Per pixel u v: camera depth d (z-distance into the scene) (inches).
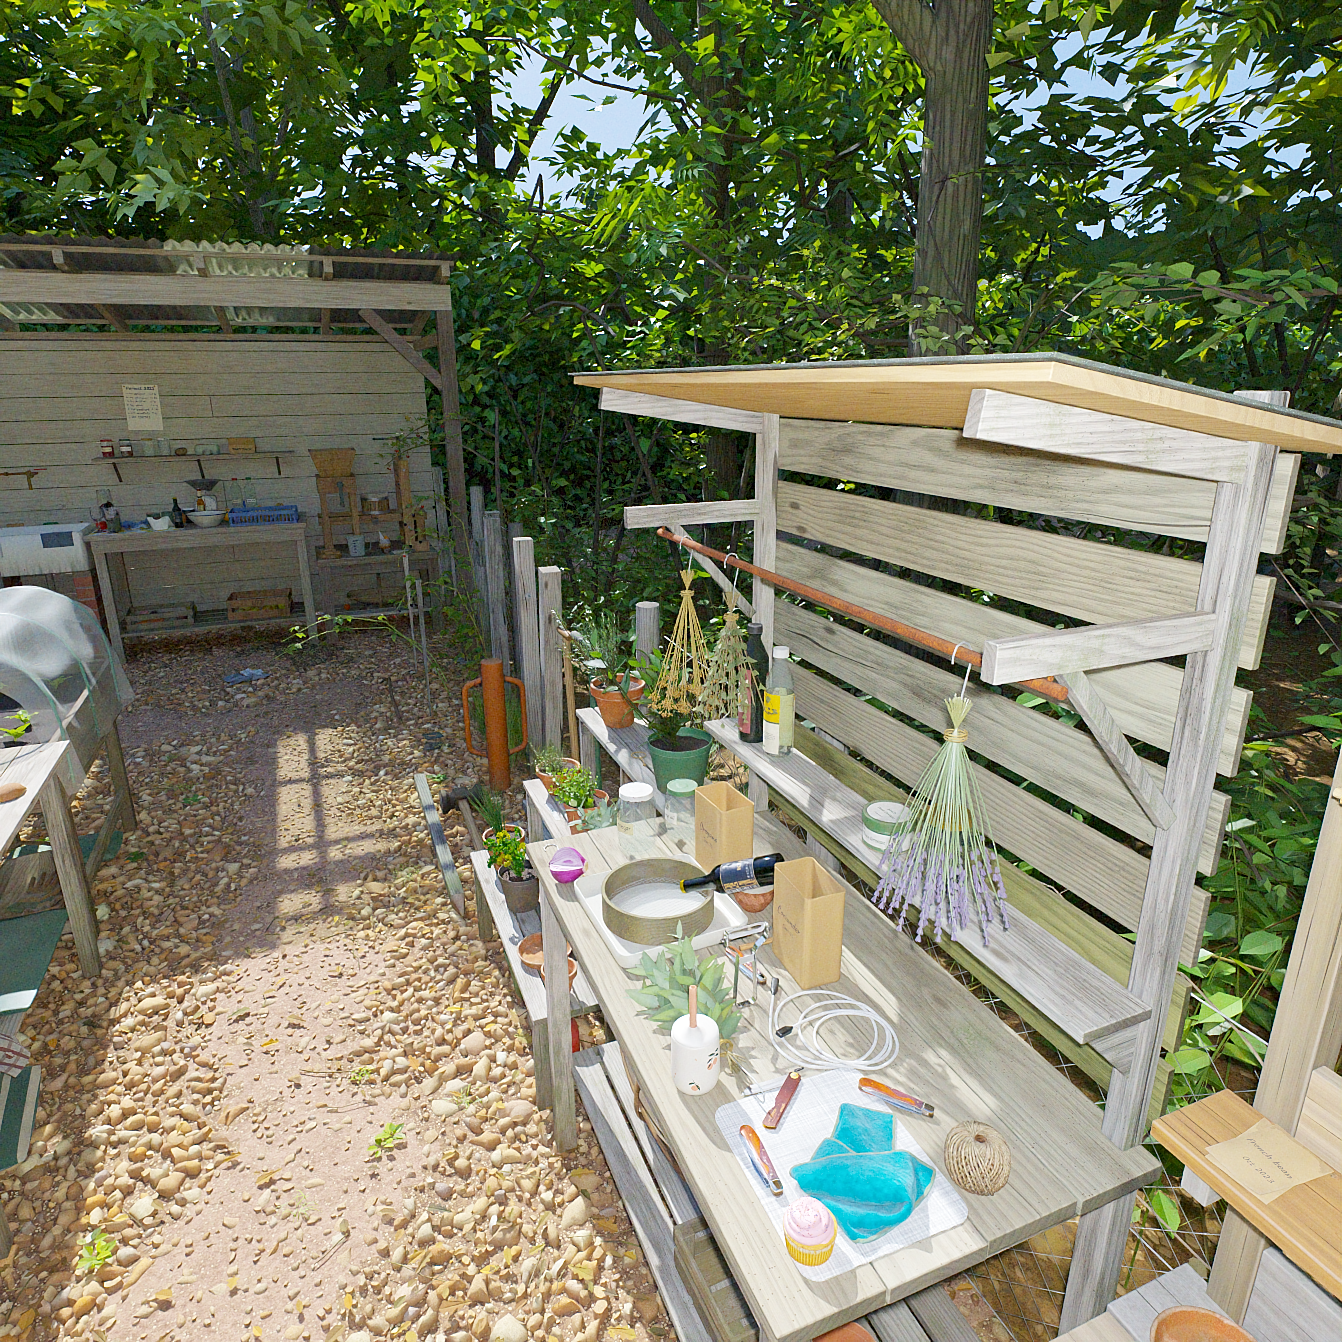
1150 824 42.14
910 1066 50.15
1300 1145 34.98
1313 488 117.29
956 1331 57.26
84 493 234.49
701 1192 42.52
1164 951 40.77
